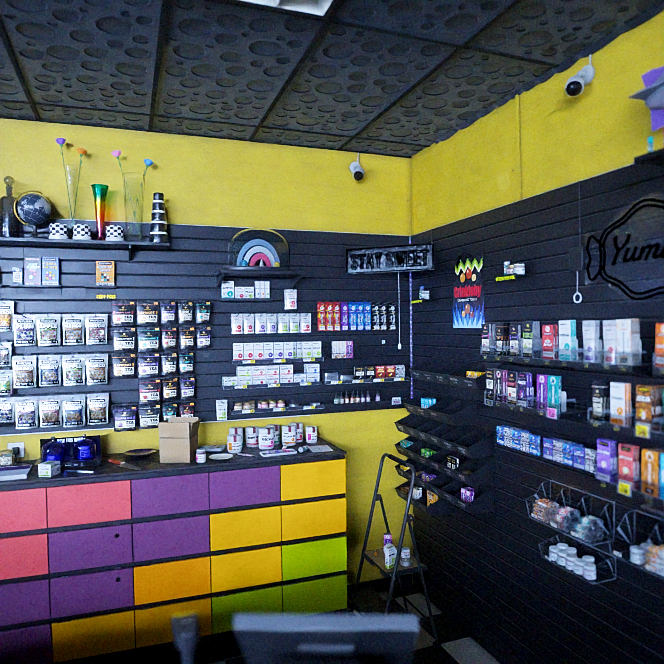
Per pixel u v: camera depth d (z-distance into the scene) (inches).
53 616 106.72
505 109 115.65
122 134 128.85
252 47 92.85
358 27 86.17
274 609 122.20
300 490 124.19
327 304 144.25
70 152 125.00
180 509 115.14
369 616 43.69
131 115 121.69
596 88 92.82
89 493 109.02
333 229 147.20
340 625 43.23
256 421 140.25
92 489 109.22
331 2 79.03
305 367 141.82
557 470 102.03
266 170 140.85
